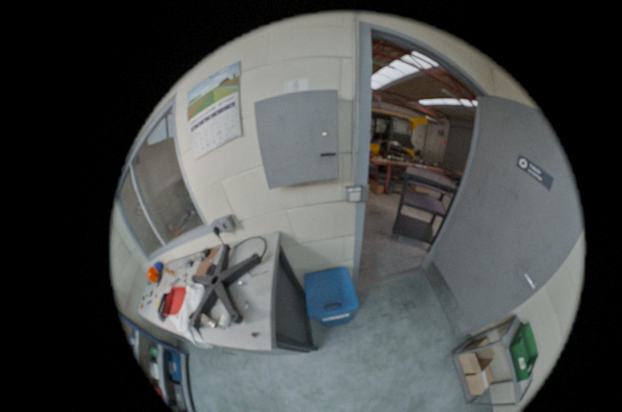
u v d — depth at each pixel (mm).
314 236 809
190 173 285
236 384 575
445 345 948
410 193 1806
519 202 339
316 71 197
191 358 509
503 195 459
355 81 251
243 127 290
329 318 913
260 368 797
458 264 1026
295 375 818
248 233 657
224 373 611
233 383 569
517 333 302
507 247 499
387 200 3046
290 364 891
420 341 1035
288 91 244
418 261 1762
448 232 1117
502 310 498
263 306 409
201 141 219
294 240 790
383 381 796
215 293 381
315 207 675
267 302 422
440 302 1294
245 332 329
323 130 364
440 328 1094
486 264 705
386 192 3246
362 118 402
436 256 1343
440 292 1298
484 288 716
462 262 974
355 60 162
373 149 3931
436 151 7014
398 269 1676
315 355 983
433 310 1255
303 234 777
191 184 323
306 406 597
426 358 896
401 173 4590
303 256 904
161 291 292
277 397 613
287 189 565
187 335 222
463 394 456
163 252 420
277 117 279
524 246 350
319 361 944
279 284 711
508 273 490
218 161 338
